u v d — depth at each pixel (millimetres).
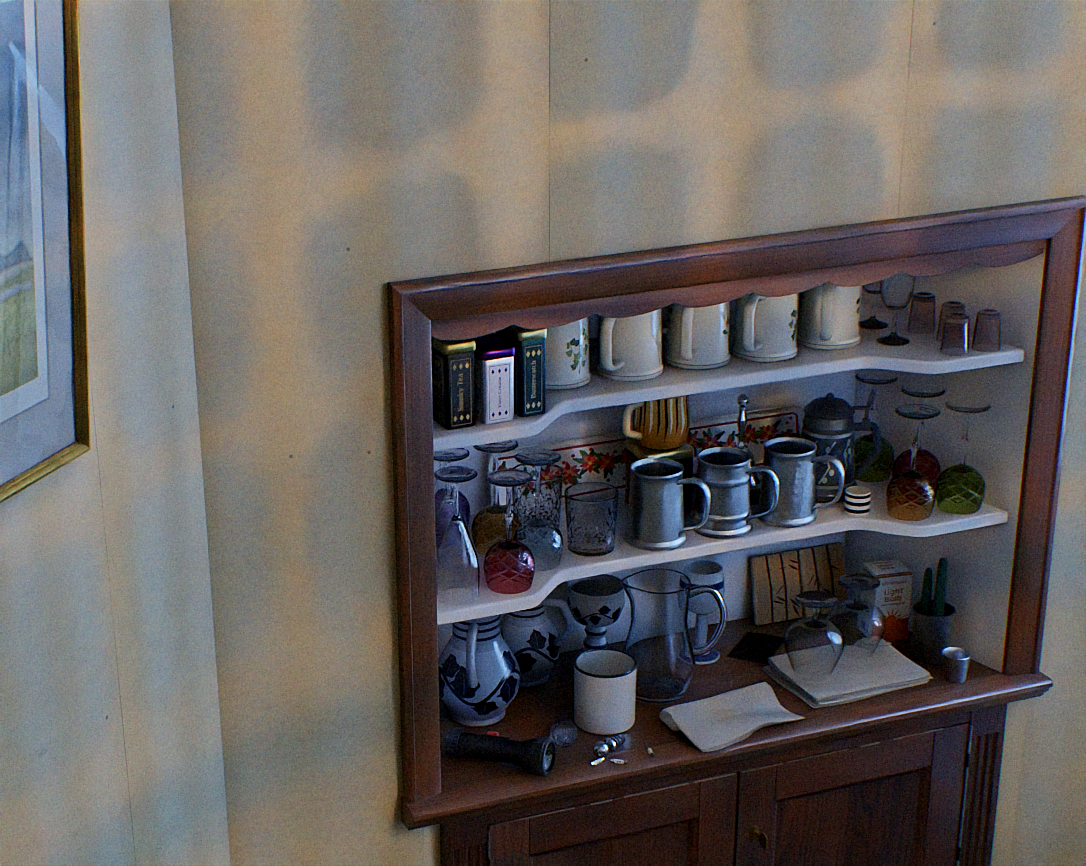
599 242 2661
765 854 3128
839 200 2762
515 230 2614
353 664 2774
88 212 2268
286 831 2839
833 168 2740
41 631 2308
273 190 2483
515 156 2575
